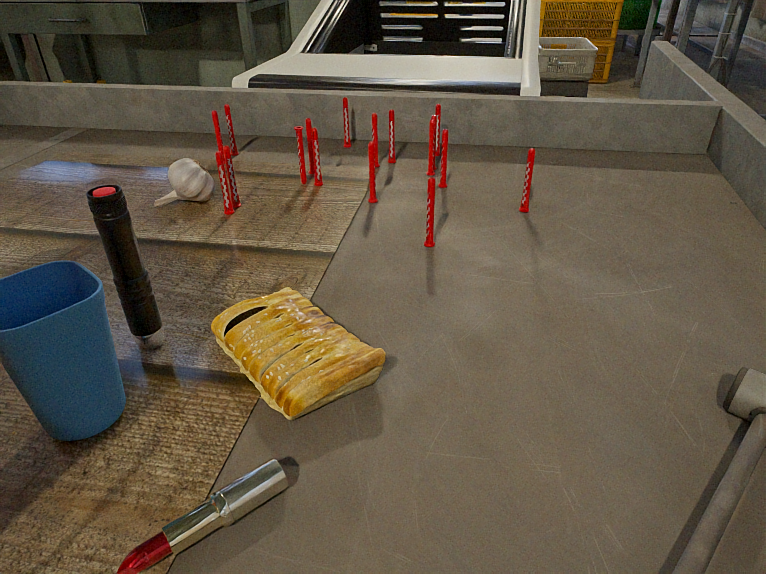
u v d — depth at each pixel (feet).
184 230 1.959
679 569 0.828
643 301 1.549
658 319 1.476
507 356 1.354
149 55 7.914
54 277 1.122
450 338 1.418
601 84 13.933
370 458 1.093
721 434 1.133
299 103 2.789
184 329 1.457
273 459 1.017
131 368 1.326
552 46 13.717
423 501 1.008
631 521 0.967
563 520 0.971
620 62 16.329
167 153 2.698
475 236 1.901
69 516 0.985
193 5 7.226
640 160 2.523
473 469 1.067
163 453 1.104
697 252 1.784
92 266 1.749
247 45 6.181
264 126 2.889
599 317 1.487
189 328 1.461
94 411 1.103
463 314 1.507
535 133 2.659
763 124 2.200
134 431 1.155
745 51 17.585
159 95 2.901
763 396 1.101
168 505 1.001
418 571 0.896
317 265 1.735
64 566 0.906
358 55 4.185
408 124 2.747
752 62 16.061
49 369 0.995
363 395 1.244
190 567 0.907
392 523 0.970
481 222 1.994
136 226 1.992
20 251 1.842
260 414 1.199
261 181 2.350
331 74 3.603
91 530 0.961
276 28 7.398
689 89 2.957
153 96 2.910
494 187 2.273
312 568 0.903
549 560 0.909
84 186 2.329
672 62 3.360
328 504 1.005
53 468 1.076
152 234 1.936
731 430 1.142
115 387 1.134
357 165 2.517
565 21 13.372
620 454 1.093
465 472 1.061
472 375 1.296
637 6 14.396
